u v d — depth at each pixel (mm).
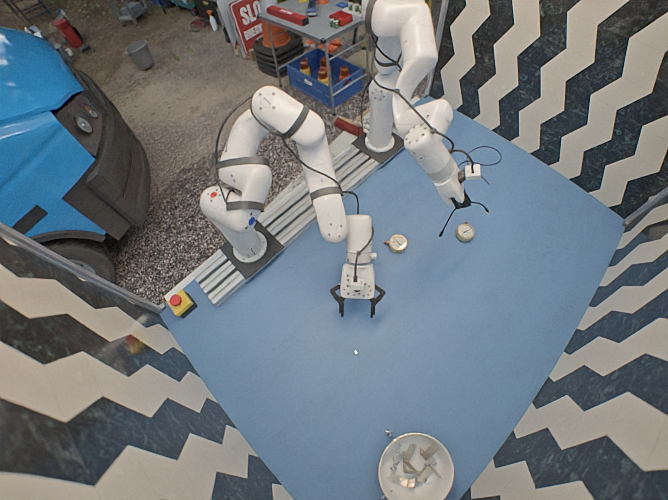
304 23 1908
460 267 1003
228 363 912
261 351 923
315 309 974
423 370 864
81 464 306
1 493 218
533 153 1200
